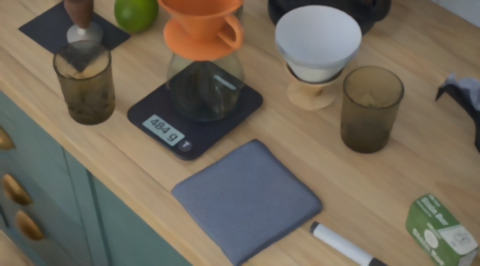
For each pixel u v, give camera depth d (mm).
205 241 964
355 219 986
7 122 1352
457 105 1118
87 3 1142
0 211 1835
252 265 942
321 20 1090
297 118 1102
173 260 1124
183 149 1037
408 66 1172
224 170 1018
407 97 1129
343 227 978
